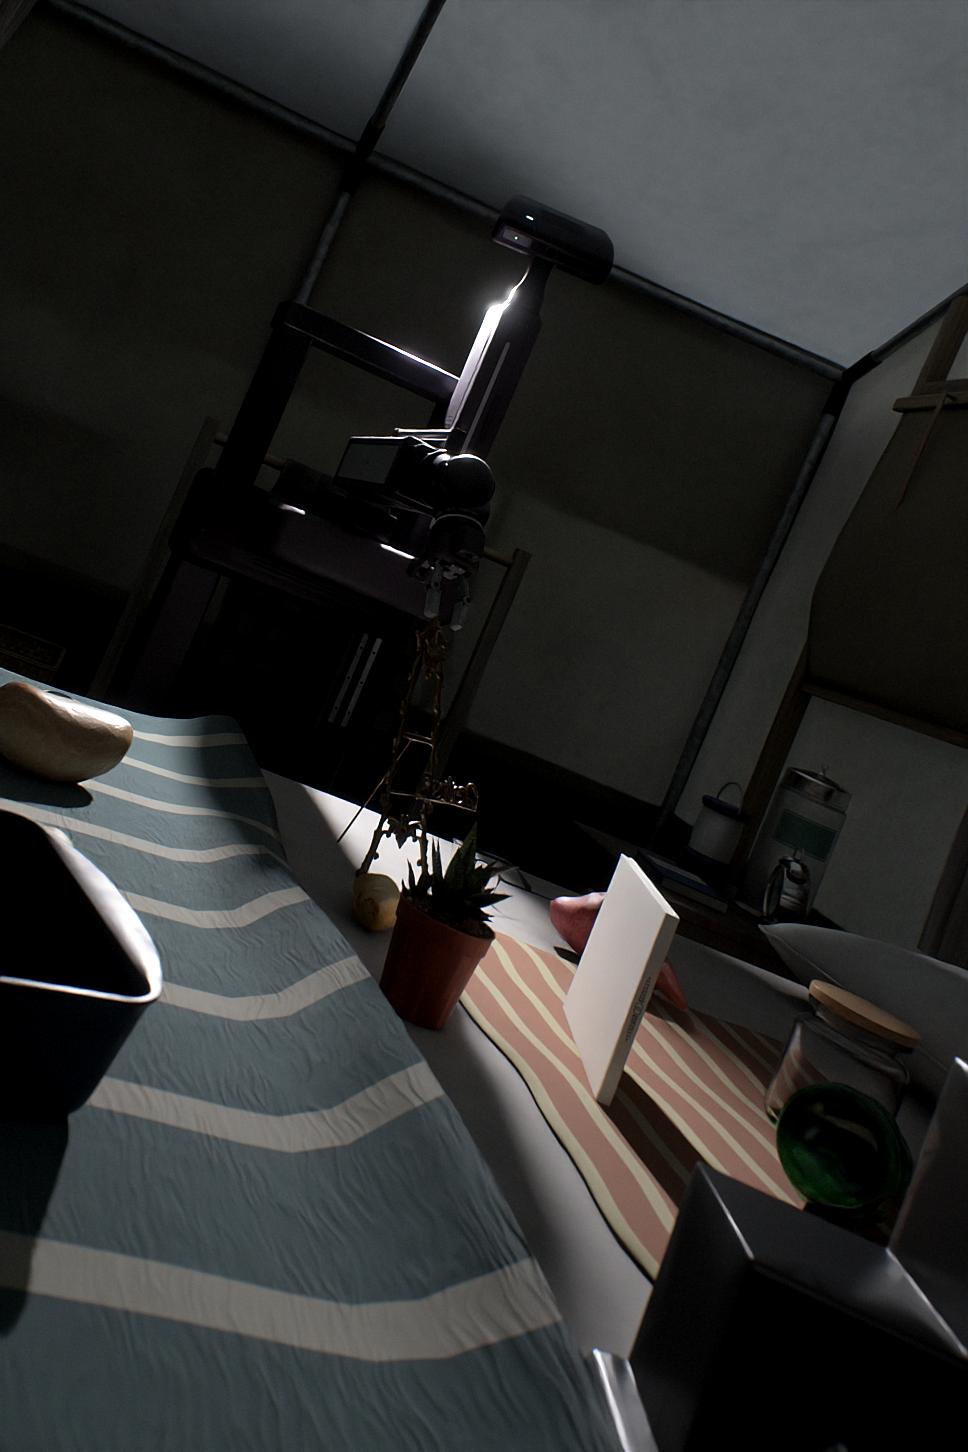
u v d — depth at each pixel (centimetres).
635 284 339.1
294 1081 83.5
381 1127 77.5
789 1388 59.3
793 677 310.1
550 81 298.7
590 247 234.6
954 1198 64.3
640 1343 66.8
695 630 351.4
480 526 167.8
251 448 238.6
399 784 339.1
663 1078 121.9
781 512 349.4
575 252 233.3
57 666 281.0
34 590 322.6
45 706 128.0
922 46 267.5
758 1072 138.5
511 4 285.1
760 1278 59.0
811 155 296.9
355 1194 72.9
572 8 281.0
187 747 169.2
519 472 341.2
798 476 349.2
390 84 304.9
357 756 337.7
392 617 244.2
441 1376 61.2
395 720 311.0
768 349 346.0
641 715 349.3
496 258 338.3
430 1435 57.8
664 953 108.3
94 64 320.3
